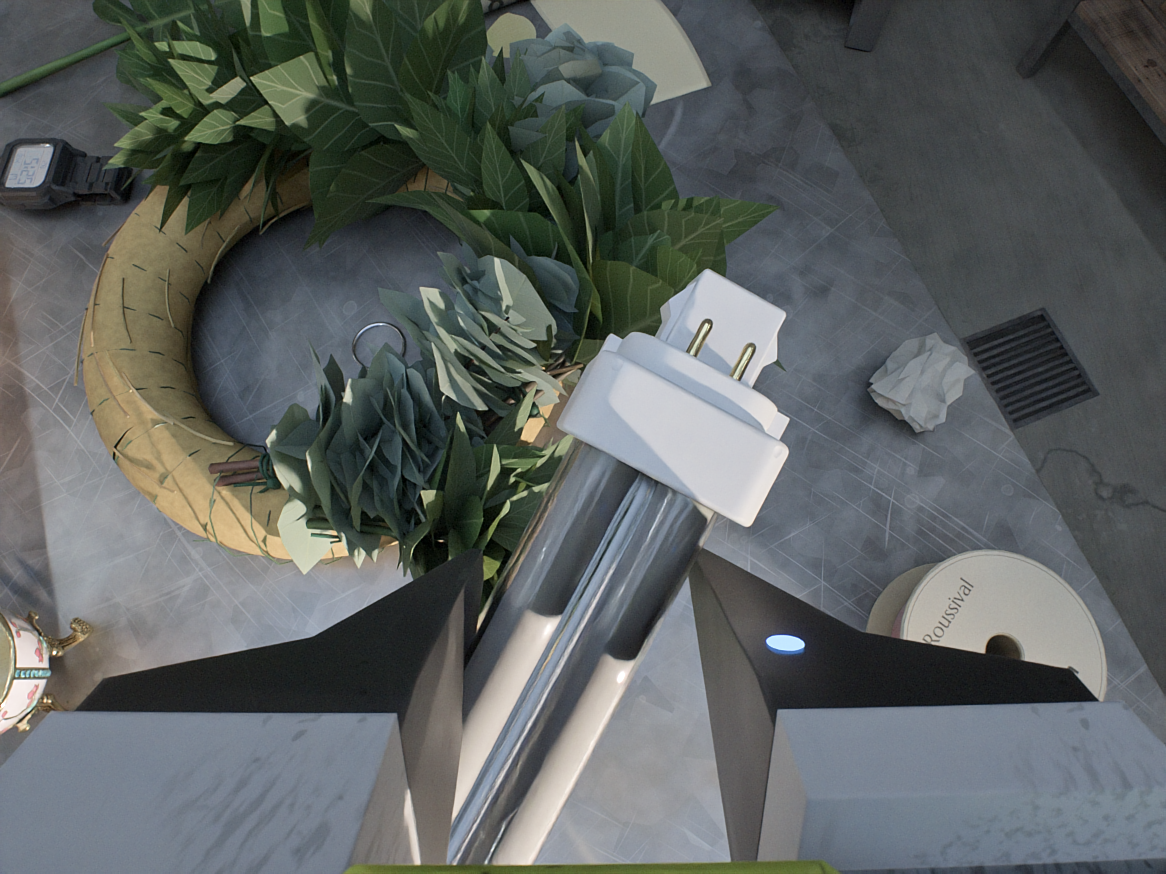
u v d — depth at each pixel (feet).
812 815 0.213
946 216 4.793
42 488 1.228
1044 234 4.746
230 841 0.198
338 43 1.126
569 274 0.991
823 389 1.269
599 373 0.359
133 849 0.195
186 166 1.158
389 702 0.259
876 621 1.143
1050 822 0.215
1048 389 4.452
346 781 0.217
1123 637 1.135
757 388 1.271
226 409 1.269
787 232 1.367
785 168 1.411
